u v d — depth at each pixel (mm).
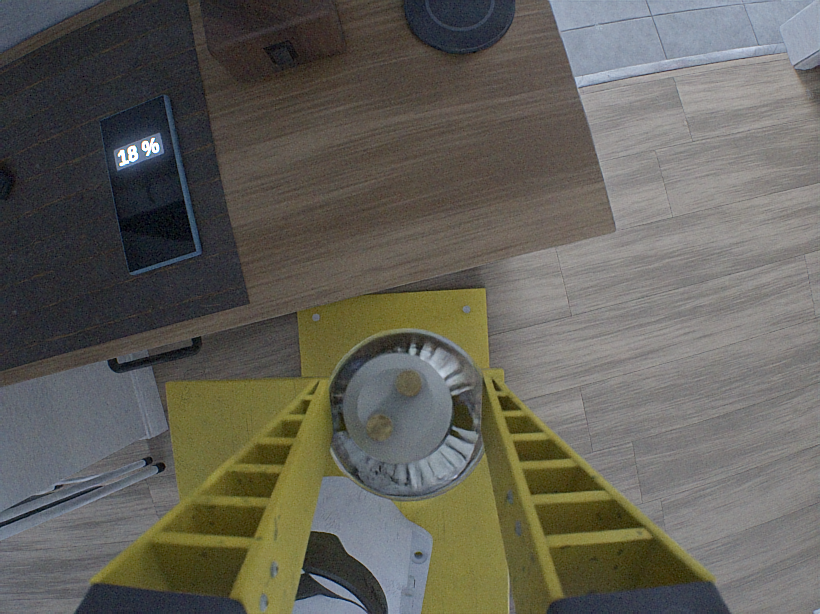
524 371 1190
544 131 389
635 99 1148
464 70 391
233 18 332
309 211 404
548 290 1180
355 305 1198
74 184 415
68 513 1289
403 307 1191
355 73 397
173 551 68
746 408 1156
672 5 1130
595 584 69
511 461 86
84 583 1296
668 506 1178
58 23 419
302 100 401
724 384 1158
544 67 387
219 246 408
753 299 1146
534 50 387
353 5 395
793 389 1145
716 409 1161
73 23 412
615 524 74
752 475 1160
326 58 398
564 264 1175
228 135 406
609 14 1143
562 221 391
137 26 406
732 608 1174
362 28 395
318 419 111
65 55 412
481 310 1179
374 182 399
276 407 459
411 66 394
